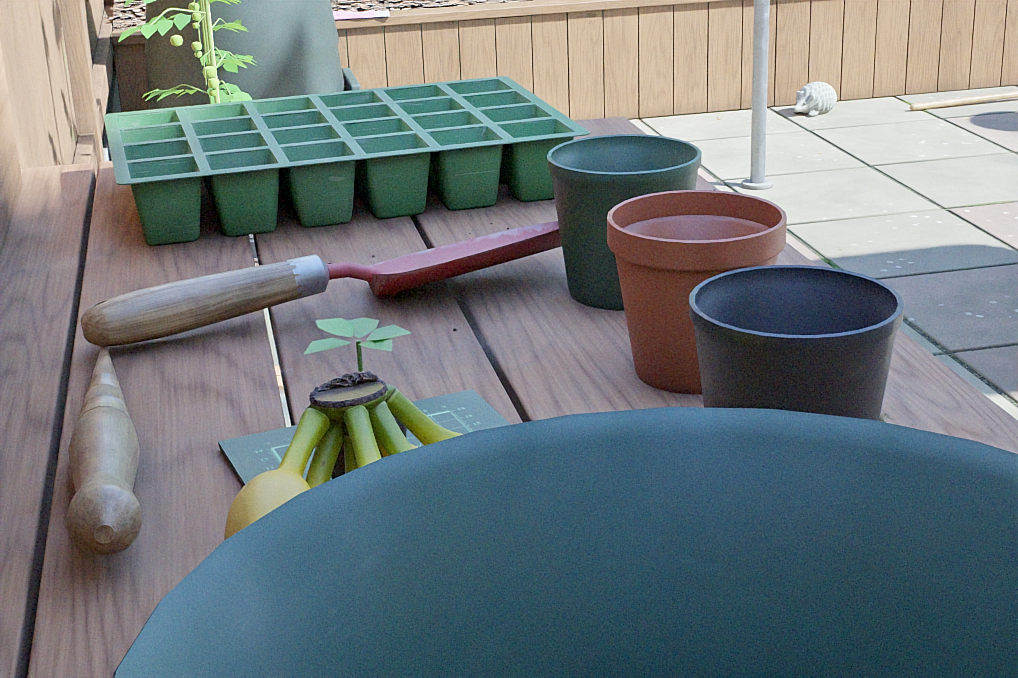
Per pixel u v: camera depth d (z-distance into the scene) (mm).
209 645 373
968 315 3294
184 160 1062
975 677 431
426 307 905
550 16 4919
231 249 1025
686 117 5094
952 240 3774
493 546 451
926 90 5285
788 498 454
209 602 376
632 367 807
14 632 585
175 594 373
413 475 437
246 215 1045
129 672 343
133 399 792
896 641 446
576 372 804
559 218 892
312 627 411
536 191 1099
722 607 464
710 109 5143
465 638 449
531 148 1082
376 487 430
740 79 5128
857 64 5196
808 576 456
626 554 462
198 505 678
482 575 450
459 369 814
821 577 454
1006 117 4926
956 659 435
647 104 5090
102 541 607
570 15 4930
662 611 466
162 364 836
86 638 579
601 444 456
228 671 379
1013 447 701
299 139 1132
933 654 440
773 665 463
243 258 1006
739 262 734
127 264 1003
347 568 422
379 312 900
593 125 1314
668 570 464
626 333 853
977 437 712
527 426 456
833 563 452
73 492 695
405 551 436
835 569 453
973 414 736
